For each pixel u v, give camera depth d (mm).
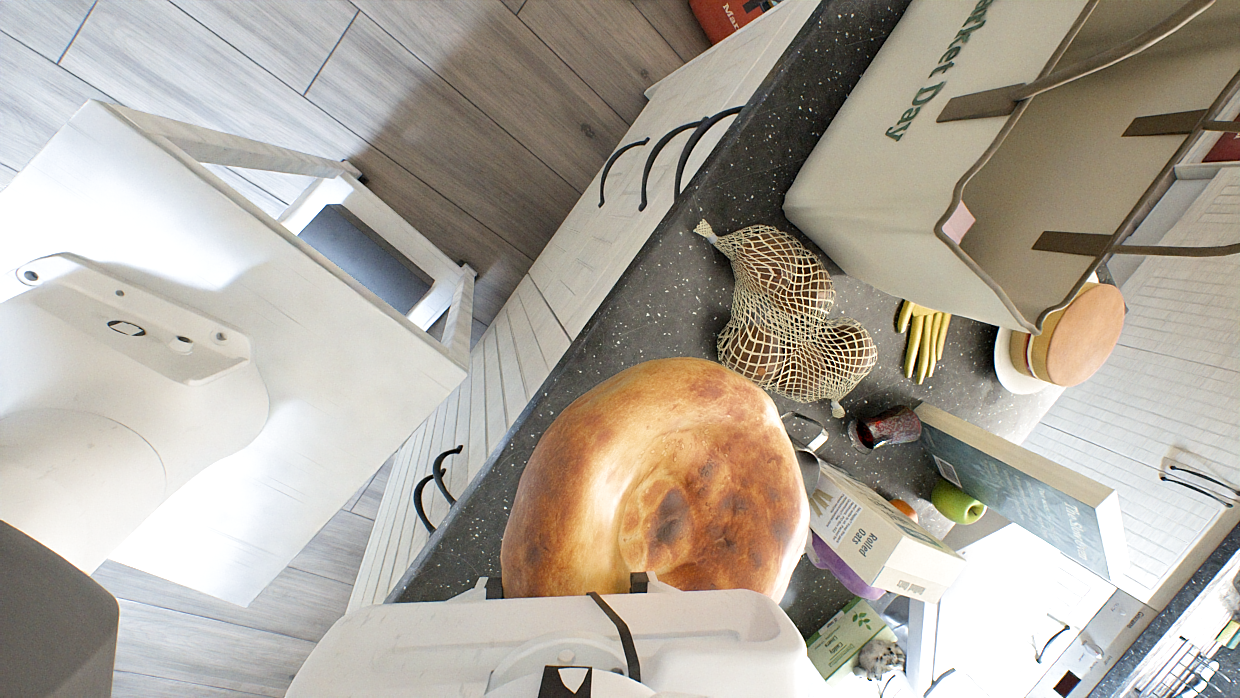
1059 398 2031
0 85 932
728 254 520
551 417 552
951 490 802
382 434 524
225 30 1011
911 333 695
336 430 507
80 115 371
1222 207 1963
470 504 553
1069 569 1723
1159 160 417
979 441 656
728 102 666
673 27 1298
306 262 450
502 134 1244
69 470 280
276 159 665
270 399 477
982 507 791
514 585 240
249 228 428
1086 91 496
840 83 540
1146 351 1889
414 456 1061
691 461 294
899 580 523
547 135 1280
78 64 957
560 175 1322
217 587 518
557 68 1238
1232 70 405
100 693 51
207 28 1002
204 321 431
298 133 1106
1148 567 1578
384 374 505
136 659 1357
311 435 500
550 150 1294
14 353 336
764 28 728
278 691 1533
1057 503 579
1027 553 1132
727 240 542
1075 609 1657
